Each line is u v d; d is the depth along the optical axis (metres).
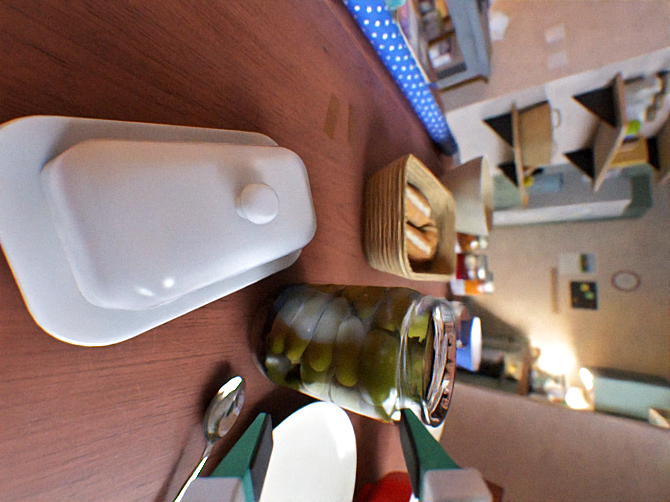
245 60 0.239
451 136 0.680
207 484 0.099
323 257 0.319
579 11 1.405
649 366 3.309
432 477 0.098
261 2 0.255
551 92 1.506
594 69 1.333
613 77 1.368
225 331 0.216
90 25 0.152
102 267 0.118
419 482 0.114
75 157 0.111
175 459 0.182
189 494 0.096
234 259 0.158
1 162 0.116
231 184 0.156
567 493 1.142
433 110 0.575
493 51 1.638
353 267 0.371
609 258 3.694
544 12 1.504
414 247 0.408
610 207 3.056
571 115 1.673
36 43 0.134
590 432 1.135
